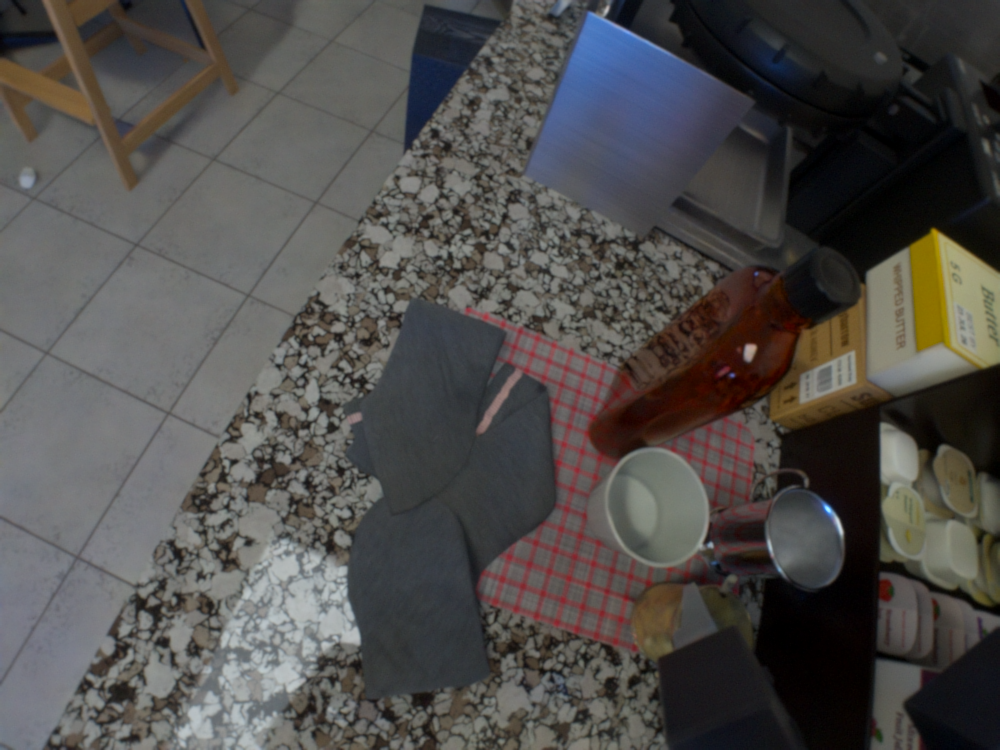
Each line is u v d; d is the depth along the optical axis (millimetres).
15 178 1271
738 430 402
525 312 400
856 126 350
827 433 358
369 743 263
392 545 304
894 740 220
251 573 284
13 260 1182
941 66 402
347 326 361
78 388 1106
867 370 322
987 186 305
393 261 391
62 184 1299
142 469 1074
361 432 325
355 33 1819
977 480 329
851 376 335
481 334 363
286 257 1370
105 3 990
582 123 384
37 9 1535
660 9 504
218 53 1399
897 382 309
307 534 300
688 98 329
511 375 371
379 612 287
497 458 341
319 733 259
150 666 252
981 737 101
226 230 1361
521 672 296
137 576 989
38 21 1515
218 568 281
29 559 947
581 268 431
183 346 1207
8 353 1094
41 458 1028
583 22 313
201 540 284
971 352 268
